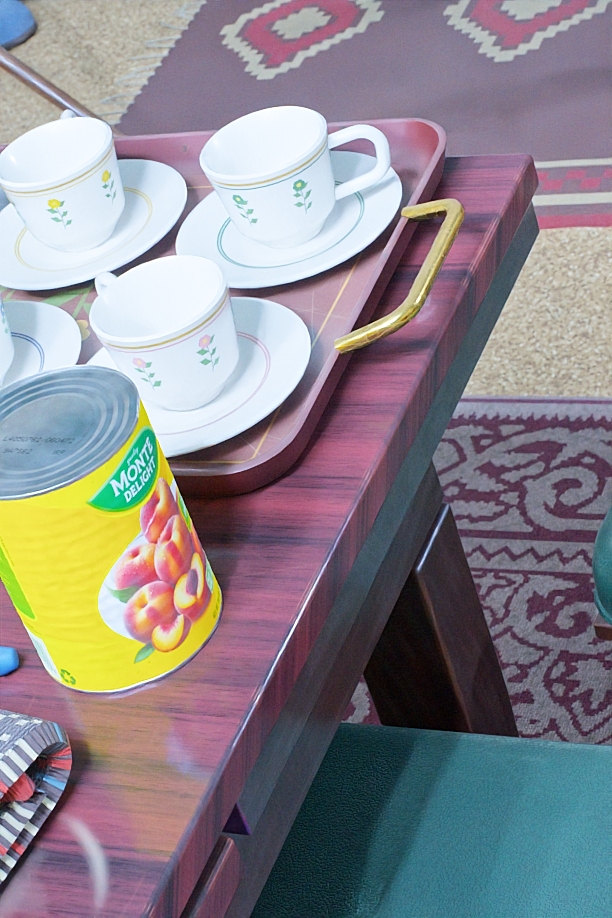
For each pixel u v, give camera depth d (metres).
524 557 1.704
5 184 1.022
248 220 0.982
